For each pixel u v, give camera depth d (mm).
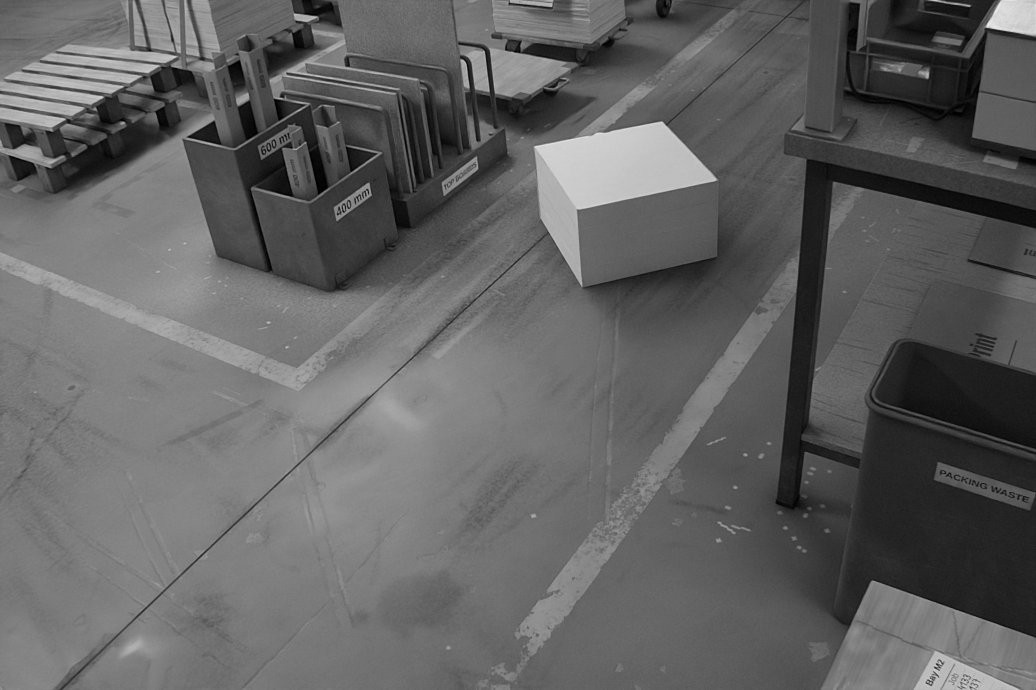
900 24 1922
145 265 3205
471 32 4580
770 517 2145
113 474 2429
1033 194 1447
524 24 4121
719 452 2315
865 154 1568
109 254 3287
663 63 4107
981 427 1704
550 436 2408
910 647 885
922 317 2258
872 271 2824
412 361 2681
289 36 4792
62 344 2896
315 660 1954
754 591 1996
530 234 3130
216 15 4131
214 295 3023
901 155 1540
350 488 2327
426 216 3274
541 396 2525
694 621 1953
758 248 2963
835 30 1497
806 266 1789
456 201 3334
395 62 3292
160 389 2682
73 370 2788
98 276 3182
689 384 2511
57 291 3136
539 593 2043
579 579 2061
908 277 2411
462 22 4700
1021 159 1506
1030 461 1468
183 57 4220
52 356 2852
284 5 4420
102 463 2465
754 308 2734
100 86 3777
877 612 920
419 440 2437
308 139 3077
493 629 1982
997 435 1694
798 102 3724
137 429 2558
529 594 2044
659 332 2687
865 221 3034
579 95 3917
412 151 3241
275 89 4266
